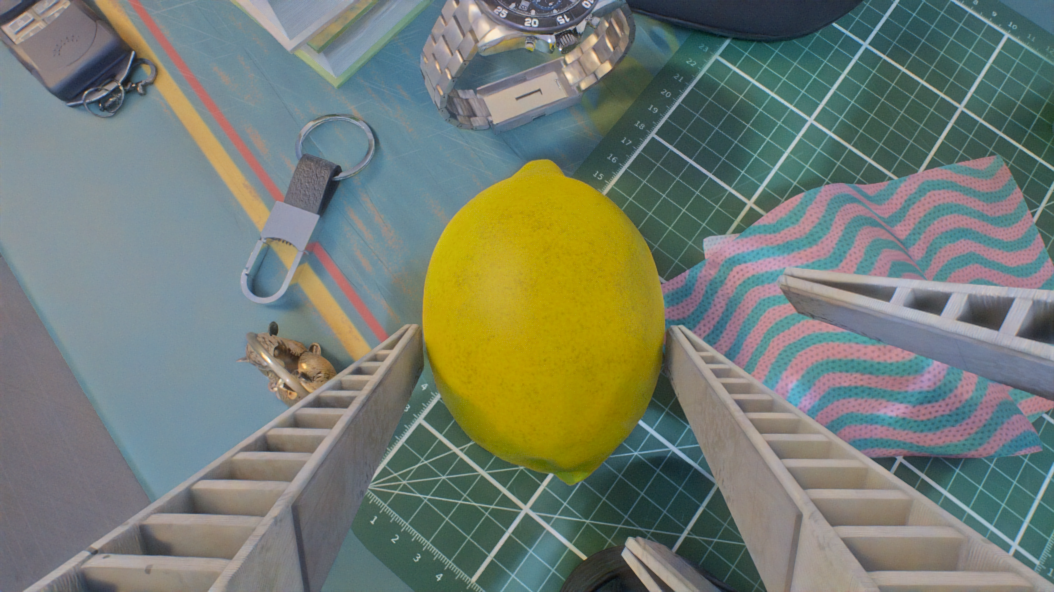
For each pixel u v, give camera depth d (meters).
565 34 0.164
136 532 0.076
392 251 0.217
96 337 0.205
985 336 0.090
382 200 0.222
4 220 0.215
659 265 0.216
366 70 0.236
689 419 0.137
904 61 0.242
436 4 0.245
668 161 0.227
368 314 0.210
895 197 0.224
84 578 0.069
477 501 0.193
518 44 0.167
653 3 0.219
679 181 0.225
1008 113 0.237
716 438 0.115
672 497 0.195
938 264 0.217
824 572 0.072
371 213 0.220
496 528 0.191
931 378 0.170
